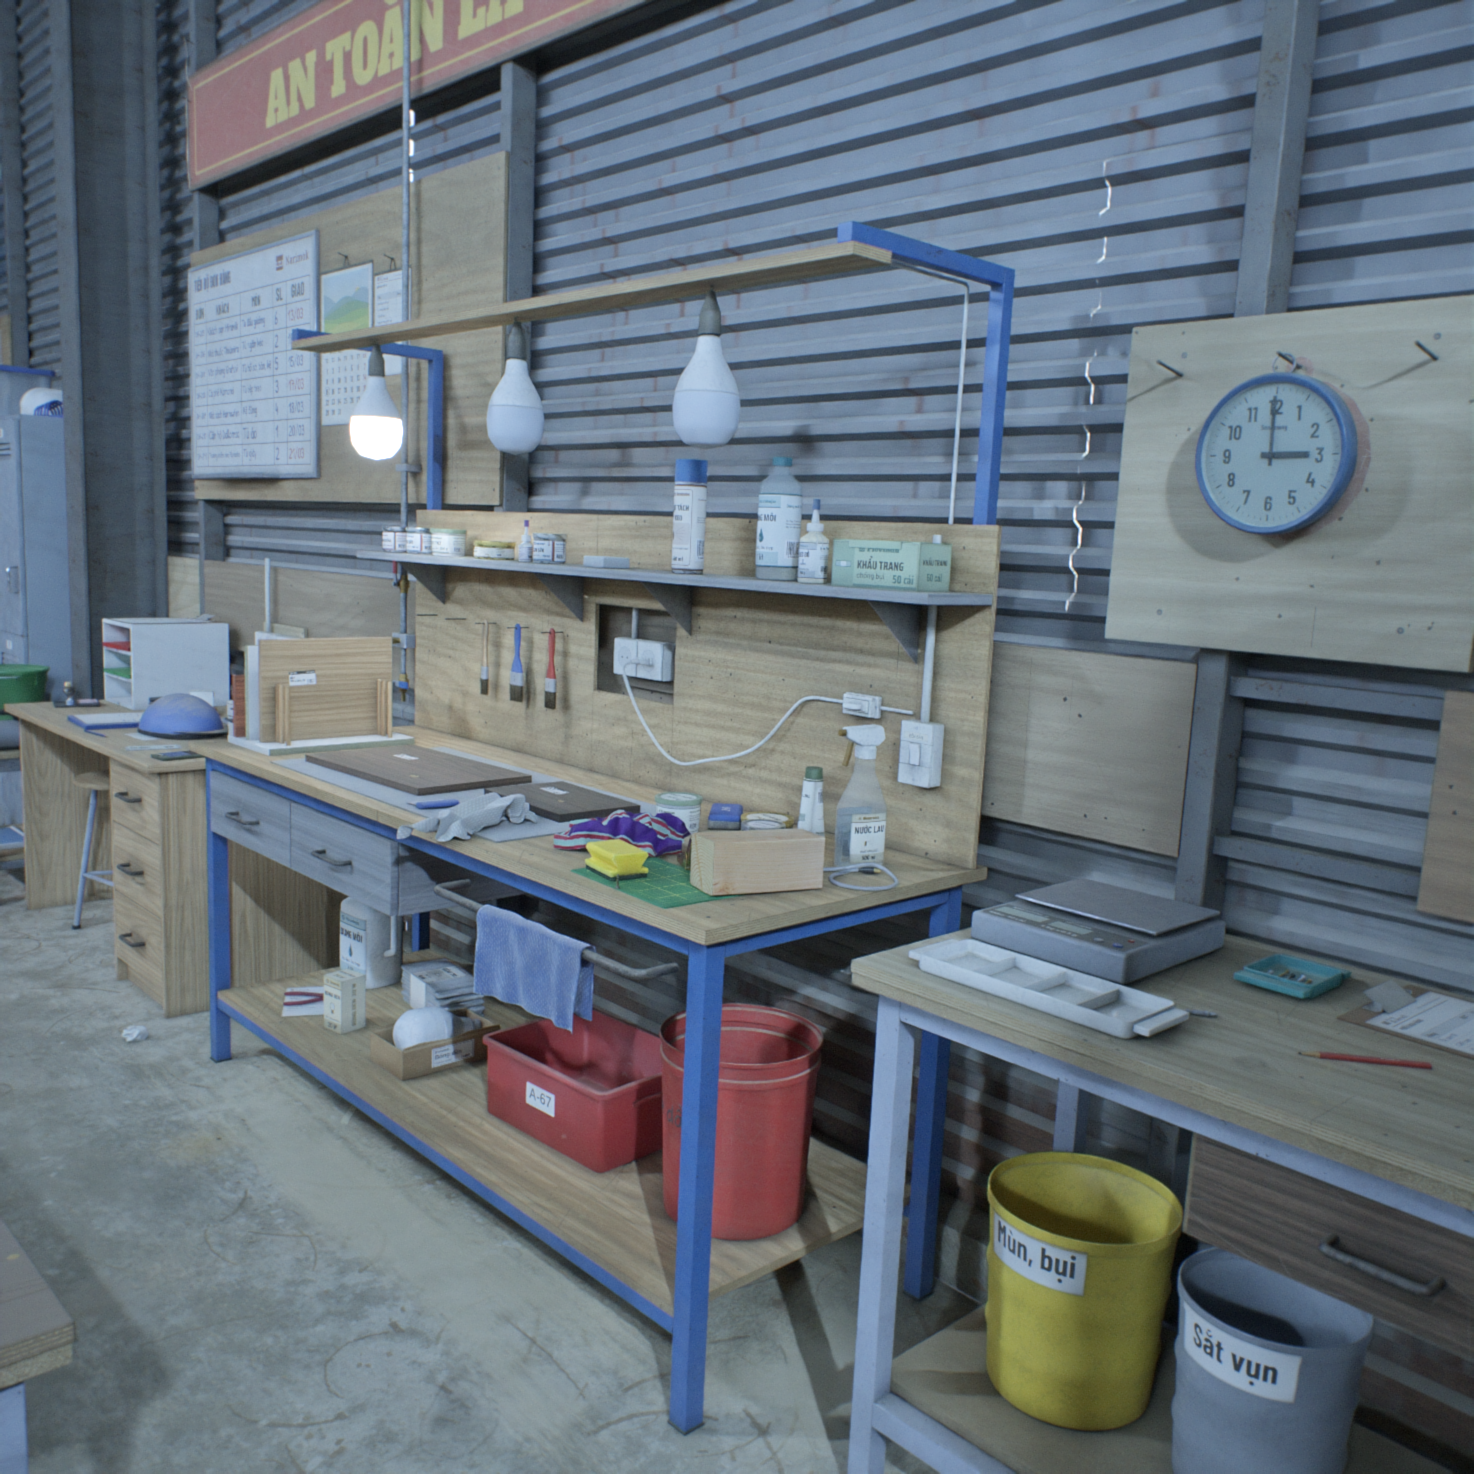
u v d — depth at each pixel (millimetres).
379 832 2719
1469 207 1861
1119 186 2254
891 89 2578
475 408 3558
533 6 3235
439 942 4144
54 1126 3077
